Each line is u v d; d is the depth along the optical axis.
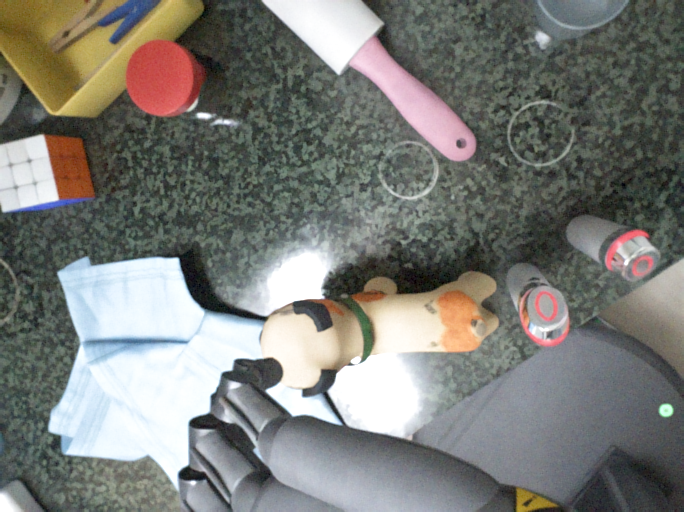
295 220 0.560
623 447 1.137
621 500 1.017
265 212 0.564
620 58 0.496
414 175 0.536
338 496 0.165
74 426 0.604
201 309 0.558
